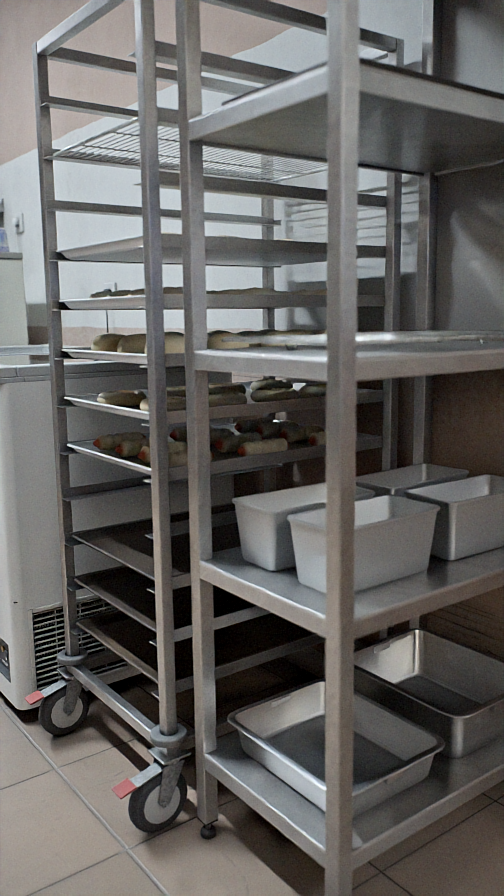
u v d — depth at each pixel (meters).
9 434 1.769
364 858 1.181
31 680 1.875
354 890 1.330
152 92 1.284
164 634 1.433
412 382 1.740
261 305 1.504
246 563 1.352
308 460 2.059
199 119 1.222
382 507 1.362
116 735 1.833
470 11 1.517
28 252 3.445
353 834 1.202
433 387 1.693
